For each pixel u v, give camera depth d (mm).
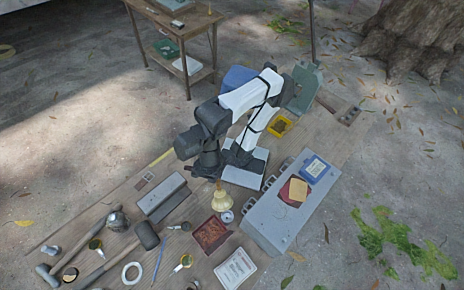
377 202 1737
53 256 709
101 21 2992
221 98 519
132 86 2323
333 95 1202
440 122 2259
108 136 1956
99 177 1736
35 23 2884
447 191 1823
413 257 1519
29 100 2142
